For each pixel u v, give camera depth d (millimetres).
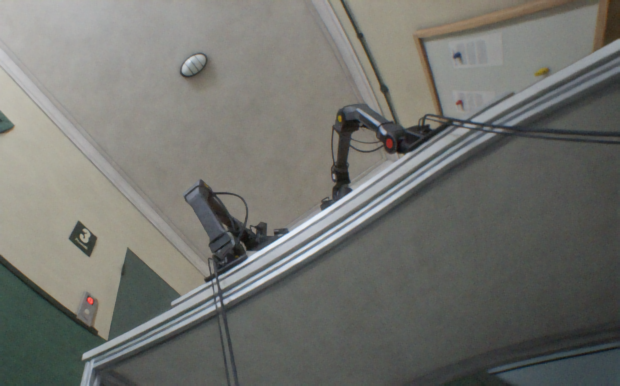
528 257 660
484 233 617
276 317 729
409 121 1825
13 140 1597
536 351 827
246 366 836
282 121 2291
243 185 2565
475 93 1182
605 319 792
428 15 1160
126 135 2341
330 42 1962
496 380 1071
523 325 811
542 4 834
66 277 1352
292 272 614
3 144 1497
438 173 494
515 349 857
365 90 2096
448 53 1179
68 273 1380
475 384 1102
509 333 833
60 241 1469
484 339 849
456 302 745
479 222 600
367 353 846
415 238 618
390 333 800
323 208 1206
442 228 606
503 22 943
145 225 2478
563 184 551
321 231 602
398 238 617
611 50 433
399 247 630
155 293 1952
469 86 1188
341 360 854
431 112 1543
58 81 2112
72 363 1072
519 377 1042
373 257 642
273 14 1889
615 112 477
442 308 755
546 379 1006
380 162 2441
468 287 714
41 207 1493
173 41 1996
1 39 1924
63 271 1359
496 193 560
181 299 763
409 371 933
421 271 673
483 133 477
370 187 597
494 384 1067
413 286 700
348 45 1900
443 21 1119
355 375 913
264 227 1245
